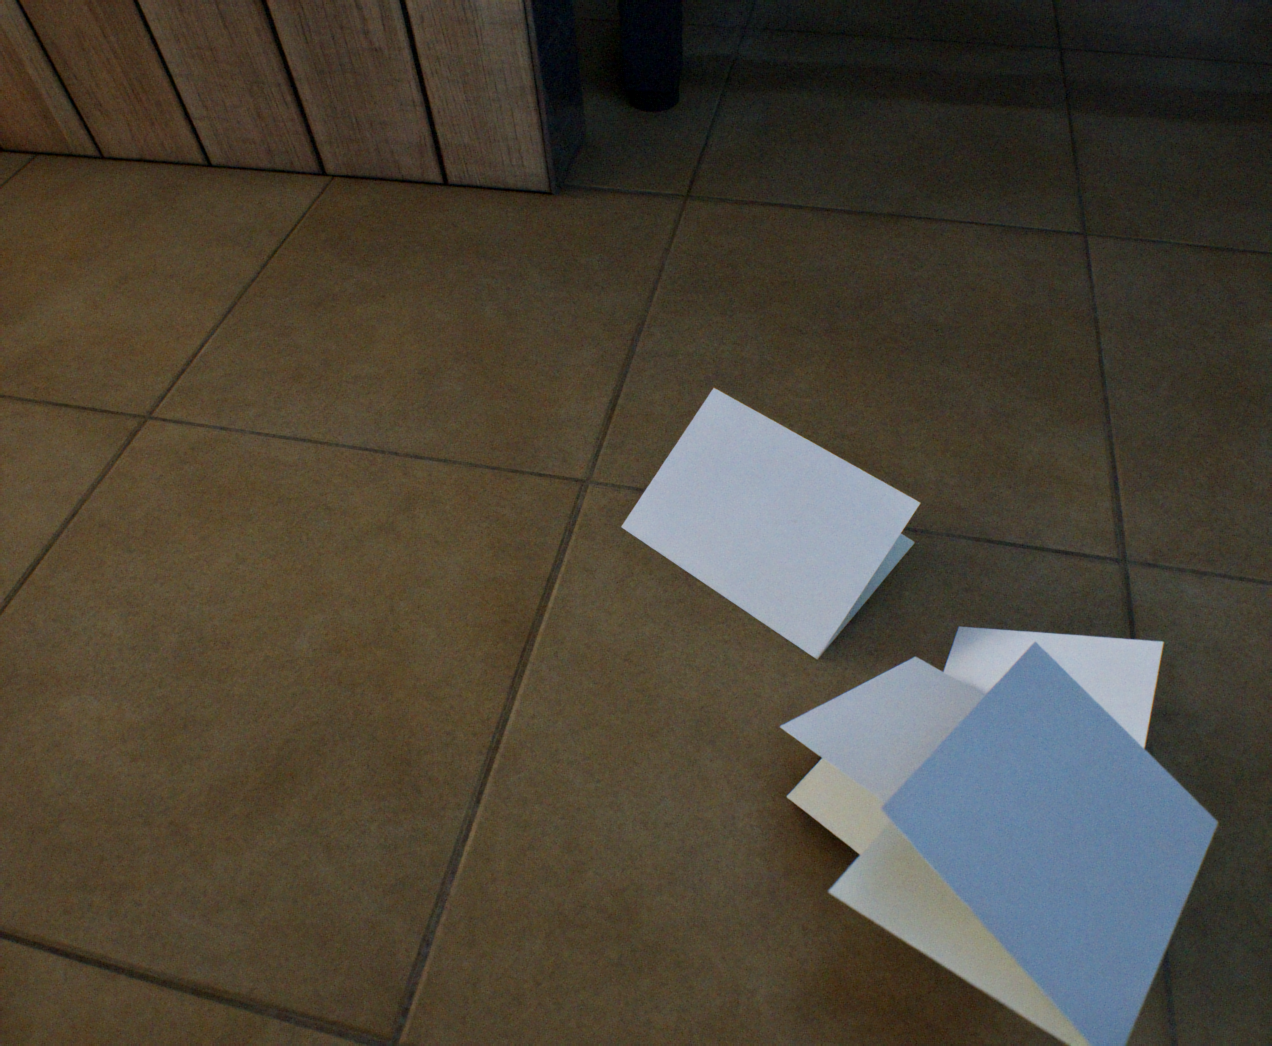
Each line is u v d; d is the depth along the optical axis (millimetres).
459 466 600
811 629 503
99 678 513
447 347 674
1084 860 327
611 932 416
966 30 952
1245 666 483
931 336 656
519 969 408
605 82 915
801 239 735
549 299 703
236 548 566
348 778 469
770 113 861
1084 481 567
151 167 858
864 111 856
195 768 476
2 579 560
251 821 457
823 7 1000
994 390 619
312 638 523
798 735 417
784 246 730
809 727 423
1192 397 607
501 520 570
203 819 458
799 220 752
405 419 629
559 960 410
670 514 551
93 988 410
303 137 800
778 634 510
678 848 439
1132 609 508
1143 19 953
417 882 434
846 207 760
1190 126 817
